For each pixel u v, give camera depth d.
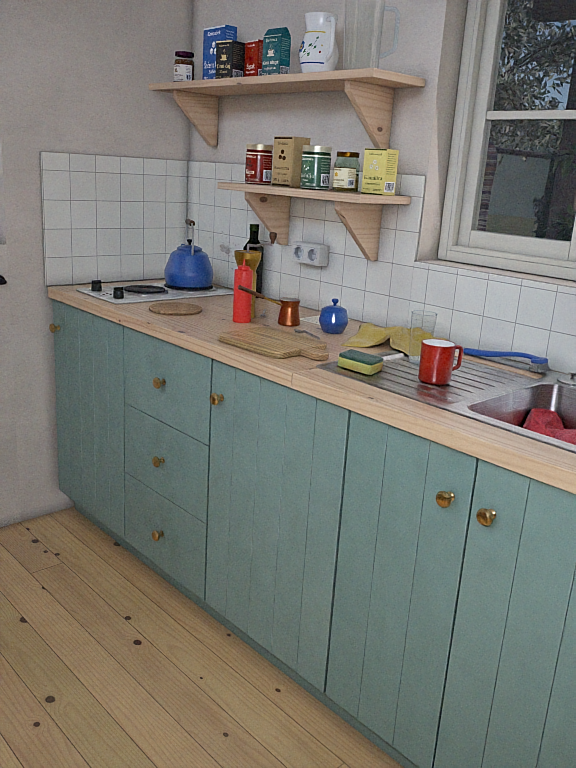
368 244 2.187
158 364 2.147
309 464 1.720
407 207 2.121
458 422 1.423
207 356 1.935
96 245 2.689
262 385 1.804
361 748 1.785
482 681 1.438
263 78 2.179
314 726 1.846
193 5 2.714
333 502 1.678
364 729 1.819
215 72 2.421
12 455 2.681
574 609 1.265
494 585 1.382
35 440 2.729
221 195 2.747
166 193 2.834
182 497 2.162
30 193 2.483
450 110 2.064
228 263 2.779
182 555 2.213
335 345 1.987
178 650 2.100
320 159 2.152
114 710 1.857
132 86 2.635
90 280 2.708
